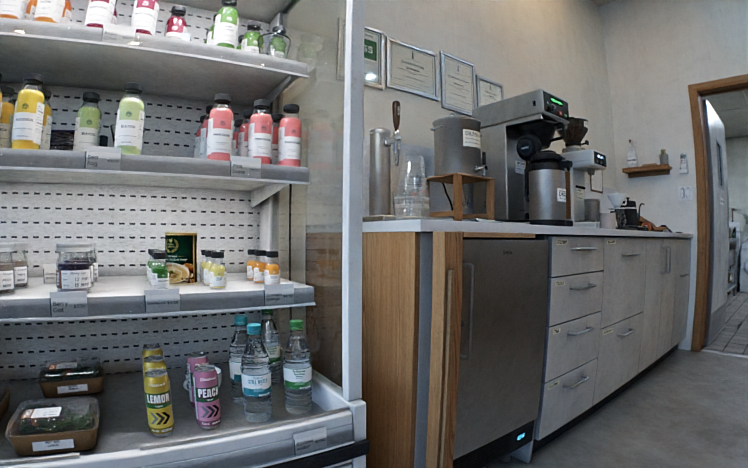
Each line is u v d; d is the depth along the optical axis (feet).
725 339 8.816
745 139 17.428
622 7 9.466
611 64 9.983
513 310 3.943
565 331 4.587
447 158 5.183
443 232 3.007
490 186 5.316
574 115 8.754
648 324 6.487
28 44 2.148
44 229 2.937
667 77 8.657
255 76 3.205
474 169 5.130
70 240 3.071
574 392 4.823
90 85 3.038
